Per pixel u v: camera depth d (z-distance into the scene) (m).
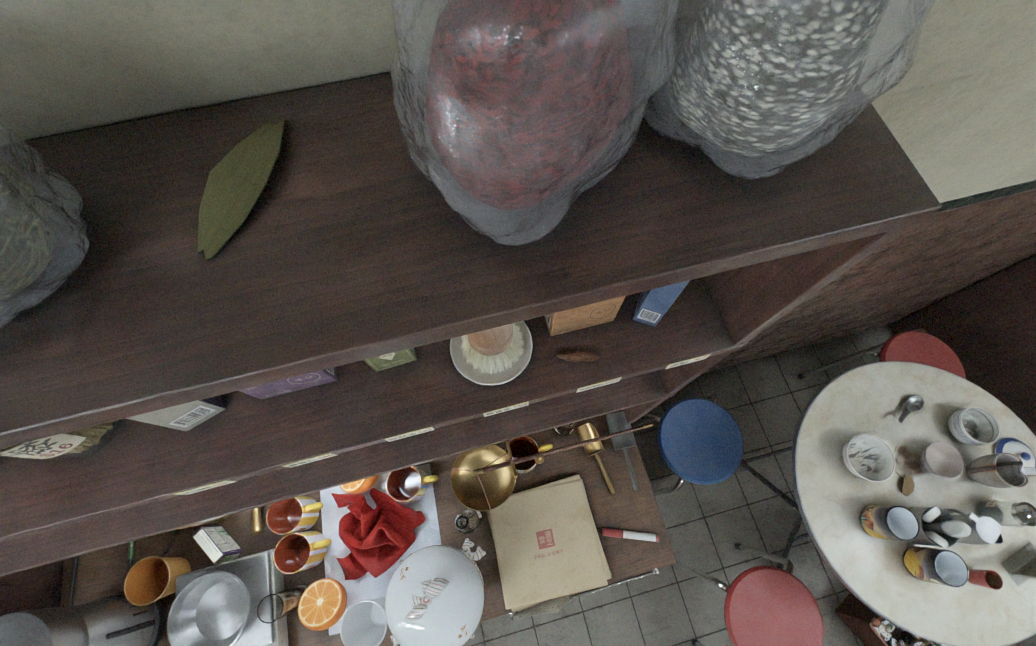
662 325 0.576
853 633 1.770
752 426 2.044
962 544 1.206
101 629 0.885
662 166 0.316
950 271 1.490
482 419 0.814
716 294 0.578
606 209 0.304
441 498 1.126
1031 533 1.216
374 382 0.550
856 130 0.327
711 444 1.577
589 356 0.551
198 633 0.963
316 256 0.291
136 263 0.289
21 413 0.256
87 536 0.747
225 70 0.318
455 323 0.275
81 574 1.066
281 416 0.535
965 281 1.711
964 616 1.149
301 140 0.323
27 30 0.268
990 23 0.472
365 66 0.341
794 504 1.574
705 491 1.949
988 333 1.785
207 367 0.265
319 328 0.274
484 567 1.074
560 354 0.553
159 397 0.261
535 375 0.553
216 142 0.322
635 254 0.292
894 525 1.191
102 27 0.276
